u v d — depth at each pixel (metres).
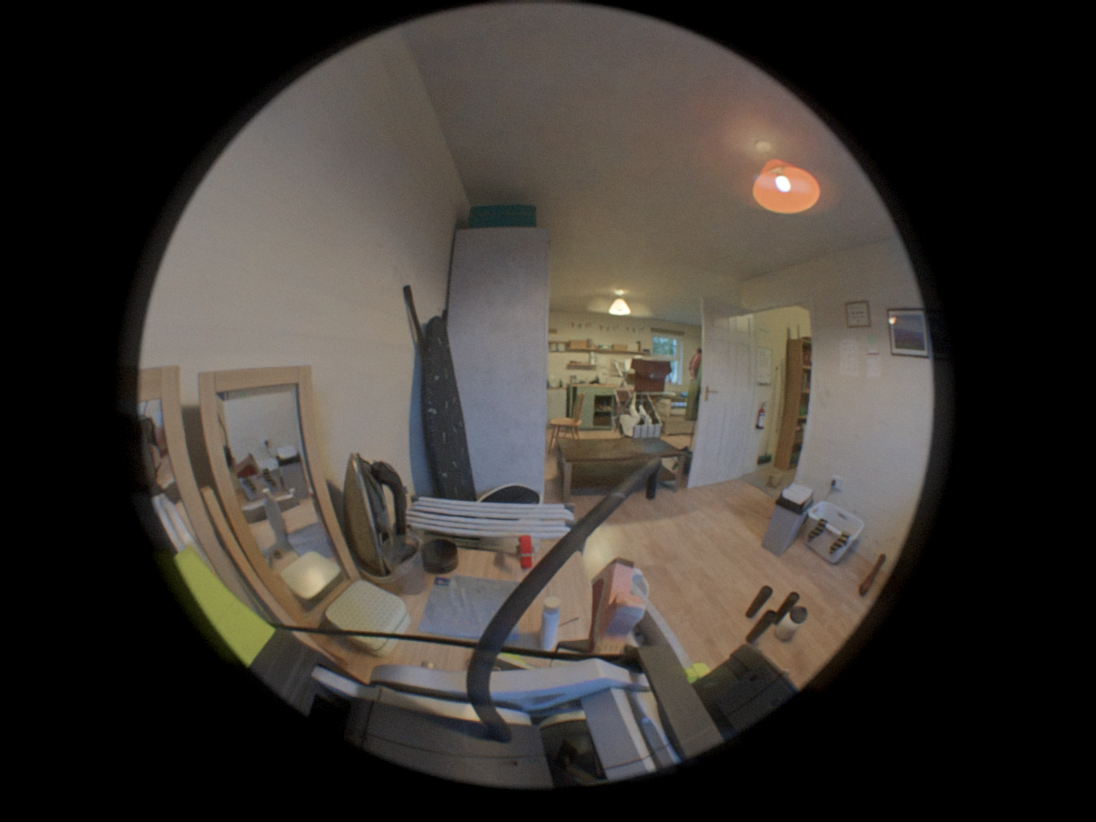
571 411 4.907
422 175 0.660
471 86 0.401
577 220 1.599
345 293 0.453
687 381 5.187
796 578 0.632
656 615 0.306
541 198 1.332
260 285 0.203
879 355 0.492
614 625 0.161
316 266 0.333
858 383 0.743
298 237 0.256
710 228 1.319
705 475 2.193
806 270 1.131
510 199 1.342
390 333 0.701
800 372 1.957
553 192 1.258
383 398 0.681
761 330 2.130
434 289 1.035
